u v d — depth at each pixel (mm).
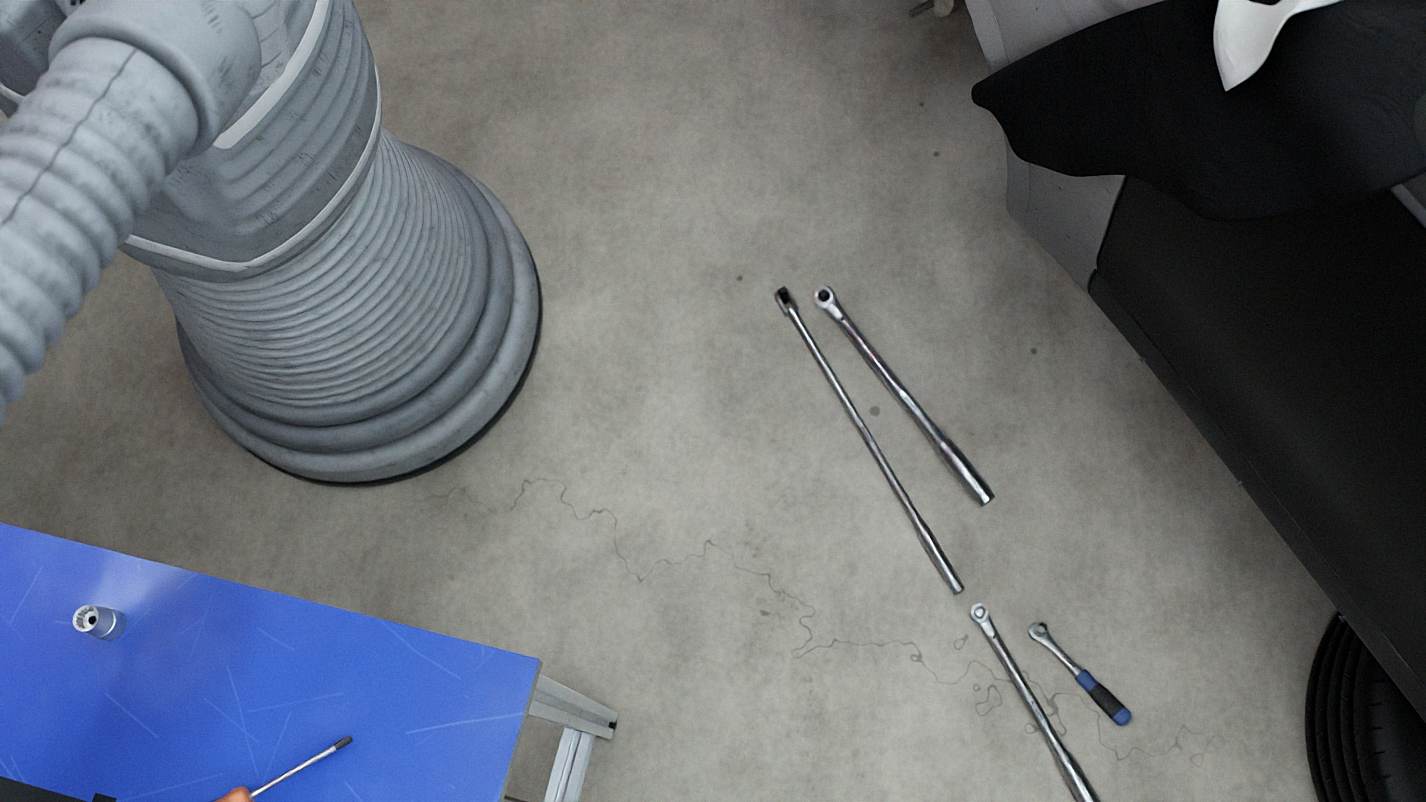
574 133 2152
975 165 2095
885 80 2159
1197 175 1089
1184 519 1878
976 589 1857
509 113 2172
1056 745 1755
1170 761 1763
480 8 2249
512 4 2248
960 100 2138
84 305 2085
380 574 1907
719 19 2217
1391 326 1006
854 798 1766
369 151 1382
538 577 1894
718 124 2145
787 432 1953
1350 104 929
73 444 2003
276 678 1133
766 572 1880
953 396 1960
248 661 1139
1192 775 1755
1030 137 1351
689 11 2225
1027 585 1855
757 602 1866
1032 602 1847
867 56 2177
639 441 1959
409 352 1730
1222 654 1809
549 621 1871
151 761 1113
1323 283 1055
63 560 1180
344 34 1251
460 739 1107
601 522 1918
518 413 1985
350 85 1278
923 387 1967
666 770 1791
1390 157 921
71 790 1108
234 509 1953
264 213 1263
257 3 911
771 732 1802
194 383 1900
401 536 1926
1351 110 930
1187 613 1831
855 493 1915
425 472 1933
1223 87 1023
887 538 1889
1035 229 1555
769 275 2045
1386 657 1358
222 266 1338
